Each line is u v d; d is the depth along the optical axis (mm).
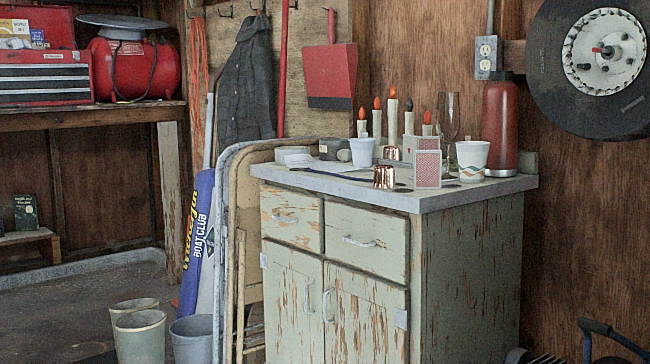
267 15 2424
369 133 2191
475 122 1825
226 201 1895
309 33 2226
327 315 1618
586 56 1345
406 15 1991
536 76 1380
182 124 3392
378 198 1402
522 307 1772
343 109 2068
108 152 3518
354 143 1726
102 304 2903
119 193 3587
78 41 3342
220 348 2130
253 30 2362
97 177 3496
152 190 3587
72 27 3045
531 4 1635
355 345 1538
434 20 1902
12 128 2593
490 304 1535
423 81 1967
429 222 1352
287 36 2145
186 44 3053
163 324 1780
